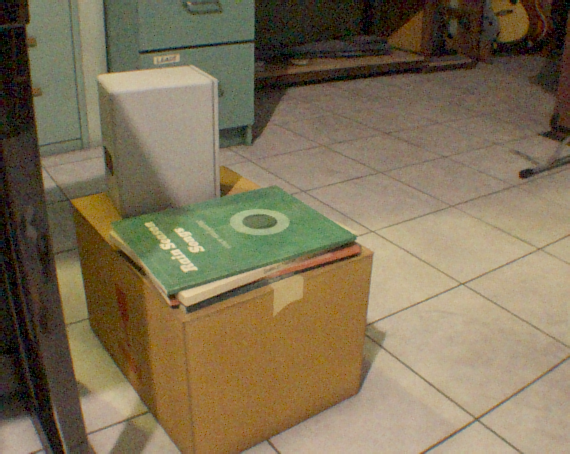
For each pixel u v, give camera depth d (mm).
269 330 802
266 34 3333
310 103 2682
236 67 1960
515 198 1752
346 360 933
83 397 964
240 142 2141
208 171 986
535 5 4022
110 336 1024
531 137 2323
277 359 834
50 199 1692
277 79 2835
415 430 911
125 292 877
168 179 961
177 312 727
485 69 3583
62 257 1389
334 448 878
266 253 794
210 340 747
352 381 964
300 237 836
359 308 901
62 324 609
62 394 641
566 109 2253
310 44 3239
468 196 1757
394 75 3289
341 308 875
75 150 2078
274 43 3384
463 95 2921
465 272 1356
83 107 2026
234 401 814
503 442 880
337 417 939
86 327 1143
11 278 761
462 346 1106
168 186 966
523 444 874
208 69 1907
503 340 1121
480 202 1720
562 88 2245
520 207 1693
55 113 1980
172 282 724
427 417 936
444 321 1181
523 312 1207
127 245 813
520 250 1455
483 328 1158
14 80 490
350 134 2277
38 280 575
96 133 2093
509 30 3951
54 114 1979
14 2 455
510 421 921
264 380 834
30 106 507
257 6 3233
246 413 839
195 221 877
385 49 3267
